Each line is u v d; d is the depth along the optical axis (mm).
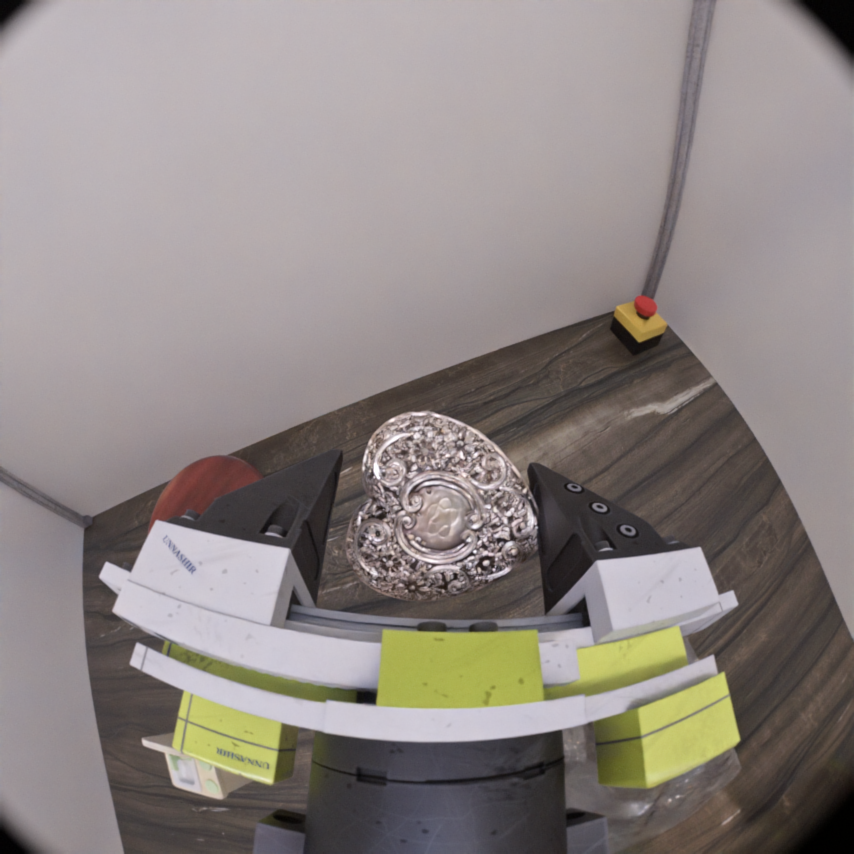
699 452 382
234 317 343
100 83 92
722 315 369
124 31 72
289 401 478
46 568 344
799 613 210
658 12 115
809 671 160
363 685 53
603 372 481
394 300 403
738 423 386
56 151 111
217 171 212
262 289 330
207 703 59
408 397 515
